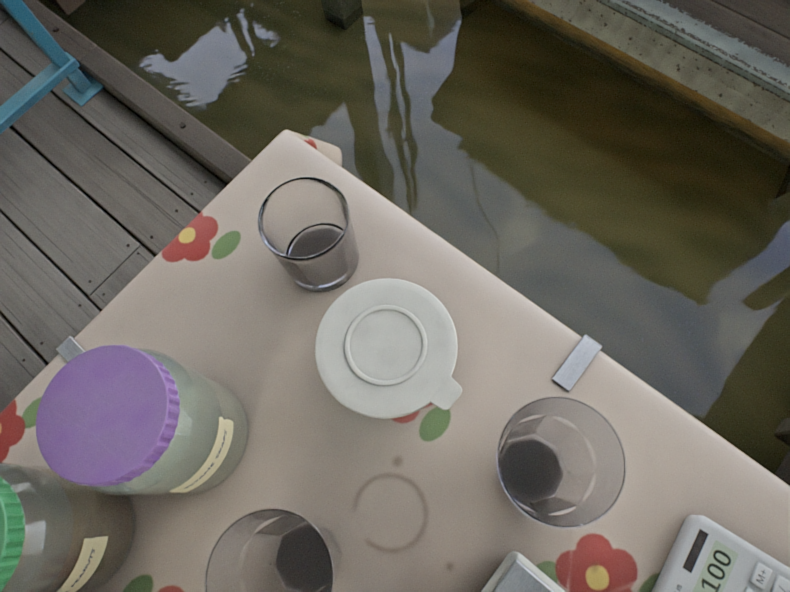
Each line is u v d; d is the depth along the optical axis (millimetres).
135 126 1609
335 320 458
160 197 1520
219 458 449
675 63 1614
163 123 1544
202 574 472
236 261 571
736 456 475
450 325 450
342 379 441
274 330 543
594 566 454
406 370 440
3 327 1418
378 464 493
